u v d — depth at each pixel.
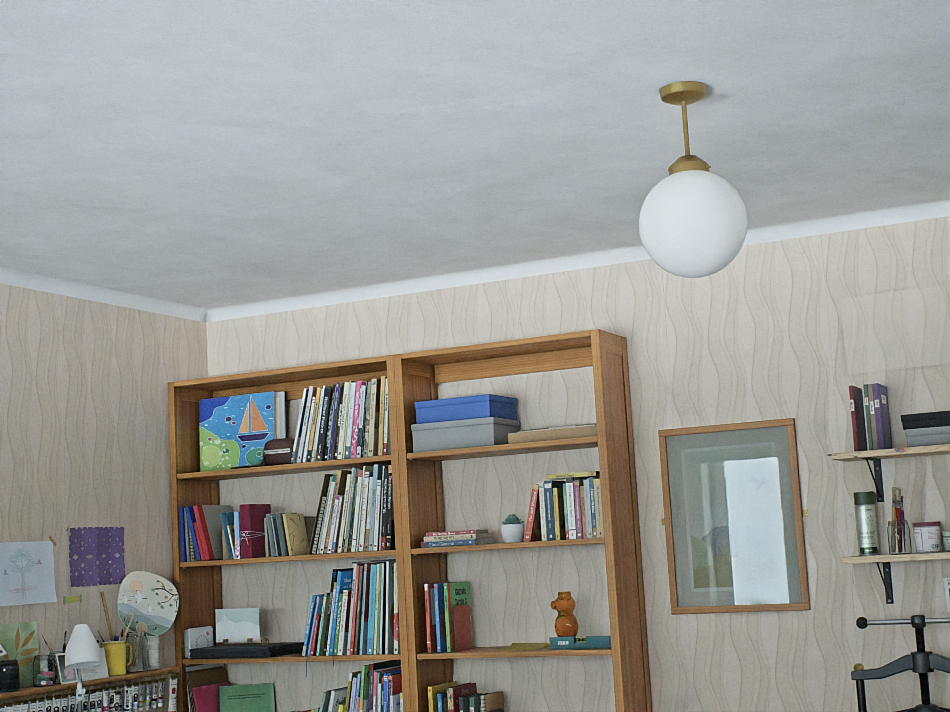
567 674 5.235
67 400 5.269
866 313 4.891
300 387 5.804
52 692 5.043
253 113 3.447
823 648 4.850
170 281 5.400
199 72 3.141
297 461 5.491
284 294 5.789
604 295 5.309
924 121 3.834
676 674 5.060
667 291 5.205
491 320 5.500
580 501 4.983
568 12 2.910
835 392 4.911
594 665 5.194
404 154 3.871
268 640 5.532
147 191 4.101
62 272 5.132
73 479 5.253
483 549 5.109
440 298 5.604
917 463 4.773
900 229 4.868
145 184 4.026
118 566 5.412
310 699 5.689
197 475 5.672
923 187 4.578
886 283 4.871
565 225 4.832
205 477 5.717
